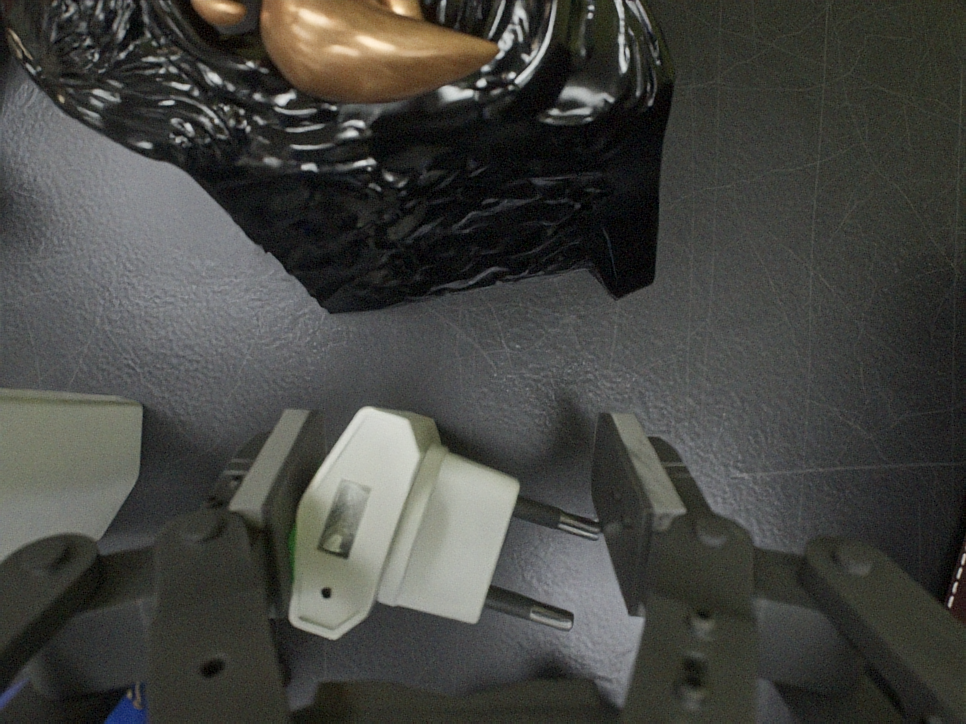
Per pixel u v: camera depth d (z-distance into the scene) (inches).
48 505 5.47
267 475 4.11
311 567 4.31
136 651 3.35
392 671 6.73
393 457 4.40
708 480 6.99
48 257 7.08
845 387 7.12
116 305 7.05
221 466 6.90
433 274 6.53
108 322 7.03
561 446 6.99
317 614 4.28
